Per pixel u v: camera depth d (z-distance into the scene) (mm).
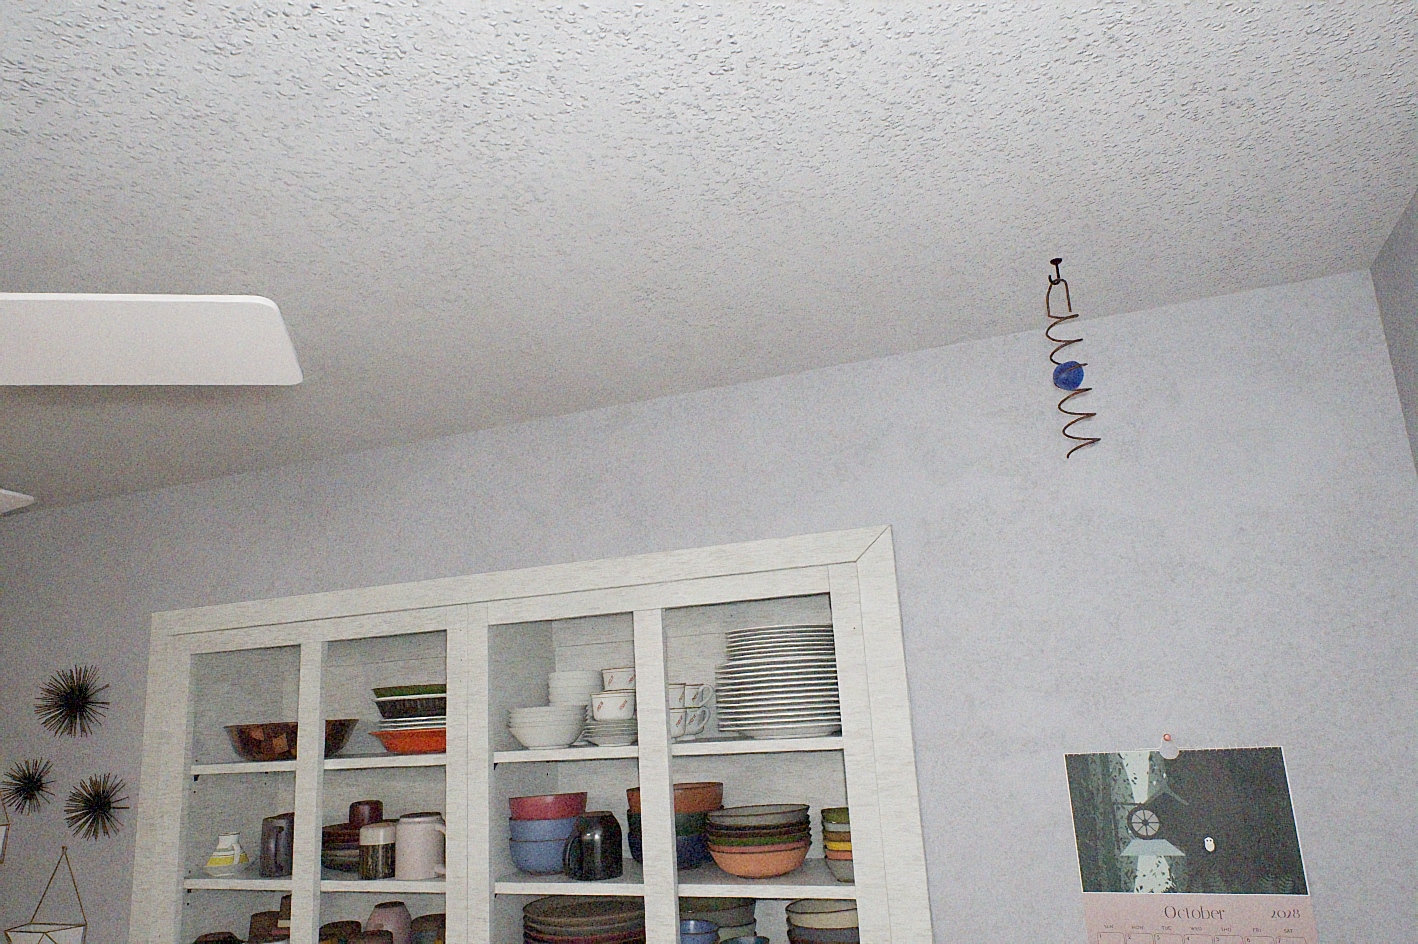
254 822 2292
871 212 1189
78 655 2295
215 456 2066
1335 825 1327
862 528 1632
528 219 1159
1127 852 1407
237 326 733
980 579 1563
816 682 1681
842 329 1560
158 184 1041
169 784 2109
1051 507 1543
